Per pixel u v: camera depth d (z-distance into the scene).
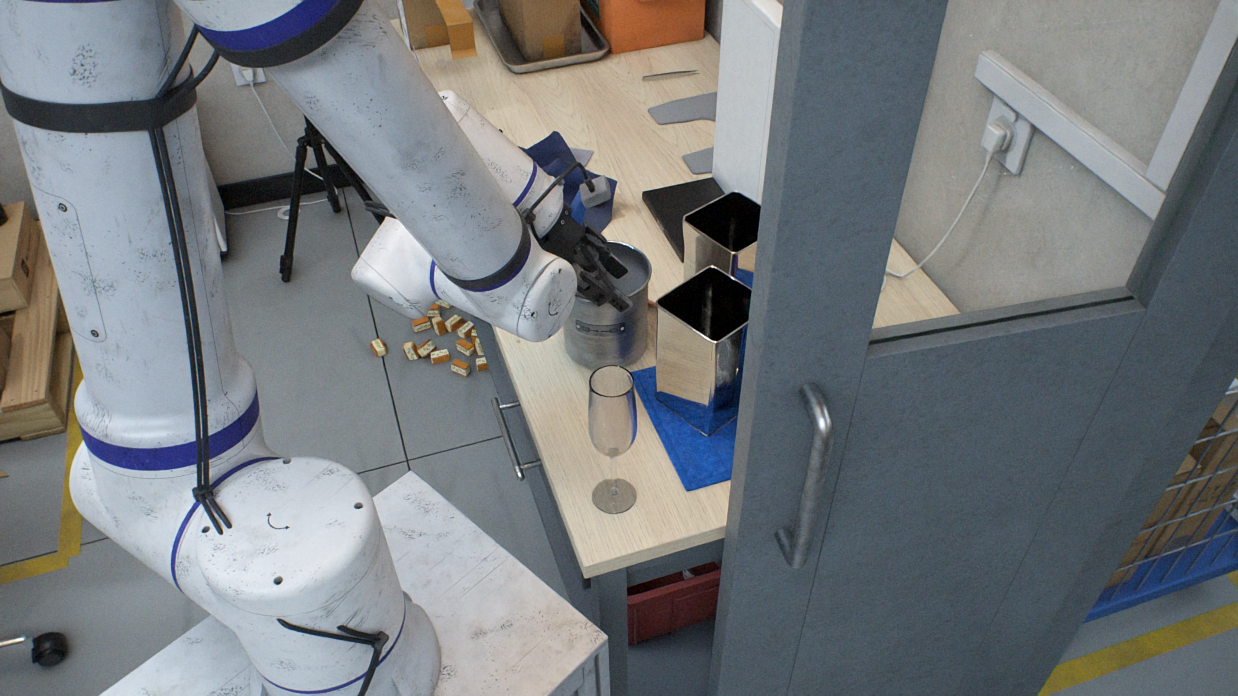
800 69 0.697
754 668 1.342
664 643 1.767
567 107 1.969
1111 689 1.903
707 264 1.389
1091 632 1.992
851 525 1.140
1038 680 1.763
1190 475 1.591
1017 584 1.344
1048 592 1.383
